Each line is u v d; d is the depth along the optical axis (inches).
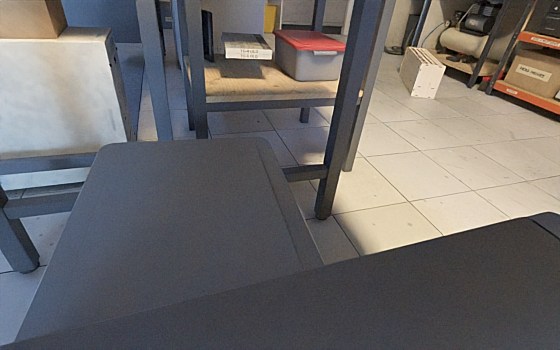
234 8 75.52
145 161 19.34
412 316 4.46
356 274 5.00
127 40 71.97
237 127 55.14
